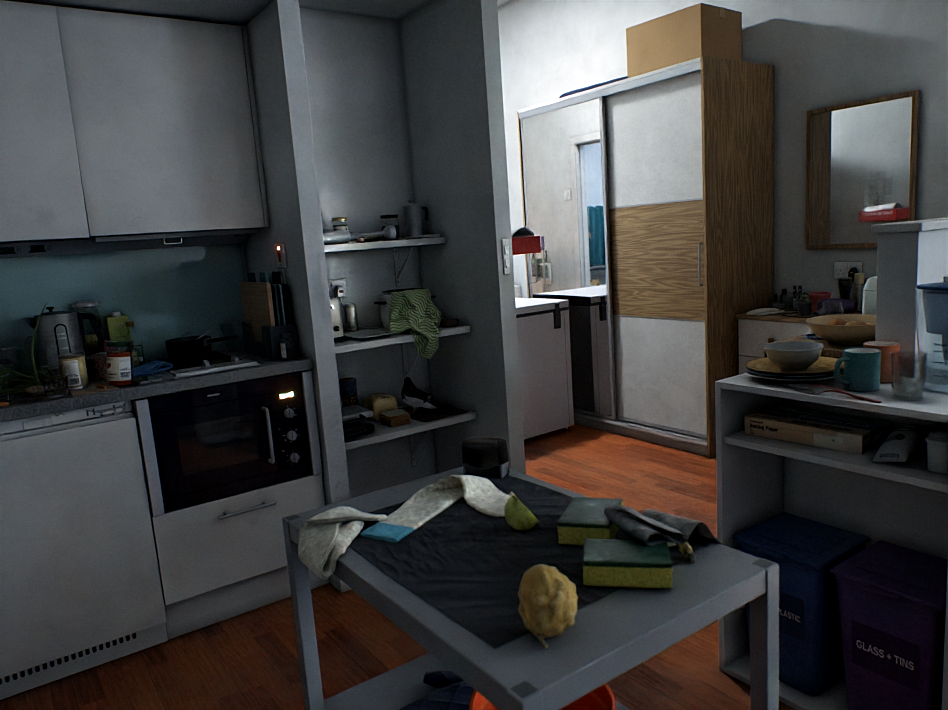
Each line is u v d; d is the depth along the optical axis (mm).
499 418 3162
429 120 3252
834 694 1931
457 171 3135
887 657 1722
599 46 4952
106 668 2334
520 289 6058
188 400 2389
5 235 2256
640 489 3576
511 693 658
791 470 2148
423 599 839
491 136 2919
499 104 2927
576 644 728
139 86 2442
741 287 3975
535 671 688
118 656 2384
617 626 755
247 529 2544
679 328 4051
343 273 3295
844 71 3657
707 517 3183
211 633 2504
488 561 925
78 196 2354
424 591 858
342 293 3262
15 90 2232
